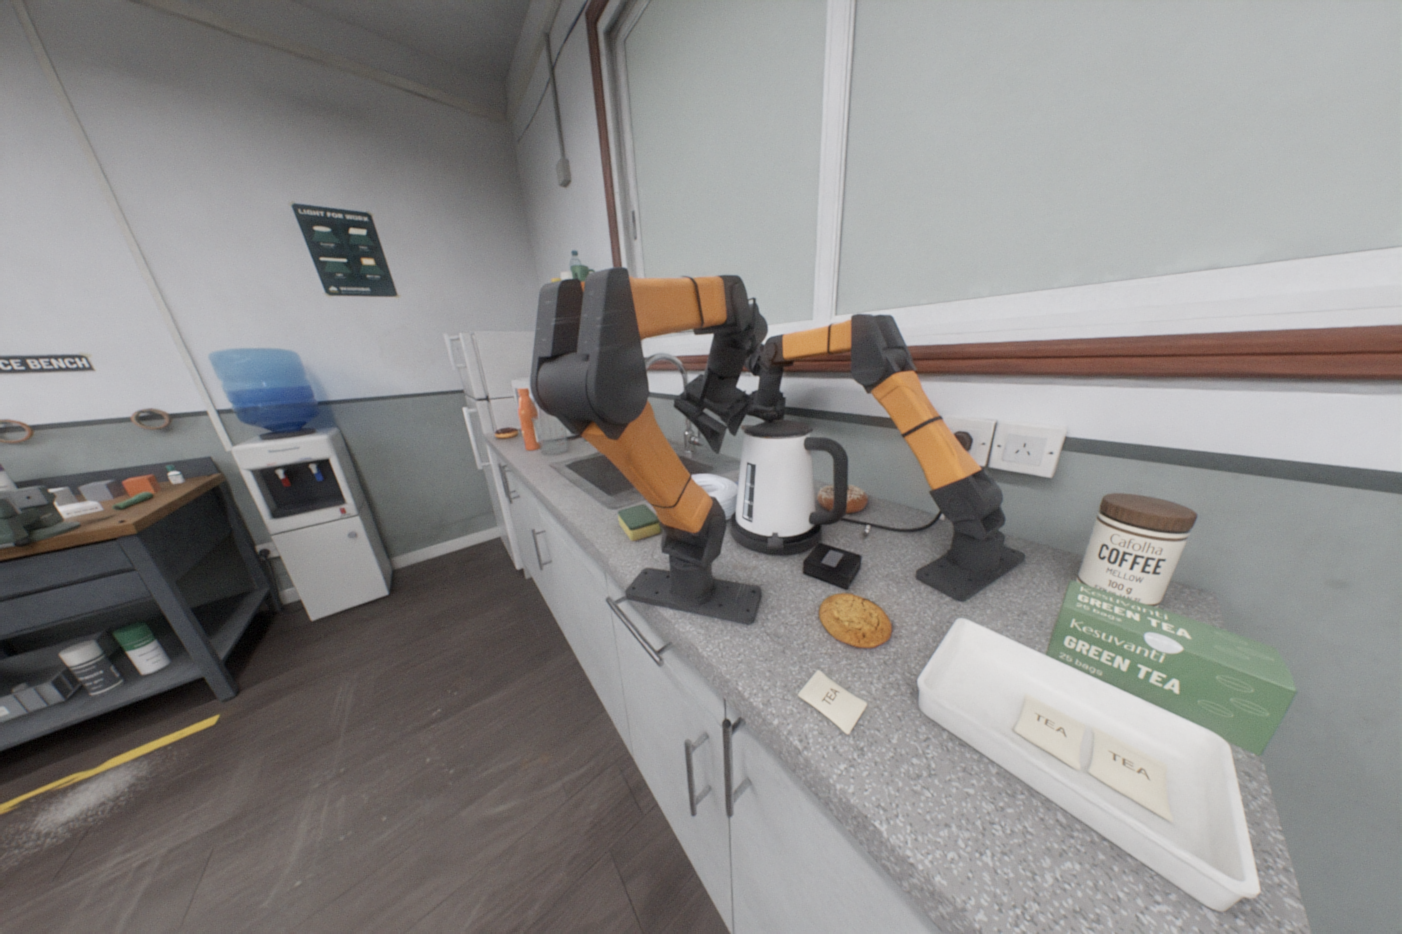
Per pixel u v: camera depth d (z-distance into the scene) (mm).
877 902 337
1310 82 378
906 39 631
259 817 1014
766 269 1013
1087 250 523
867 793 281
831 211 792
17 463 1388
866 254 764
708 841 662
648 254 1446
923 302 701
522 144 2085
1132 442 514
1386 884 435
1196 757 287
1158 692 329
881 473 820
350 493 1779
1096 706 329
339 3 1591
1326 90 373
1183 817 256
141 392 1531
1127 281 498
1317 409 402
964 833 255
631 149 1367
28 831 1006
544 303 303
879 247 741
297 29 1597
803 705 352
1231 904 210
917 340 703
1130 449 517
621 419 292
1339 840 454
